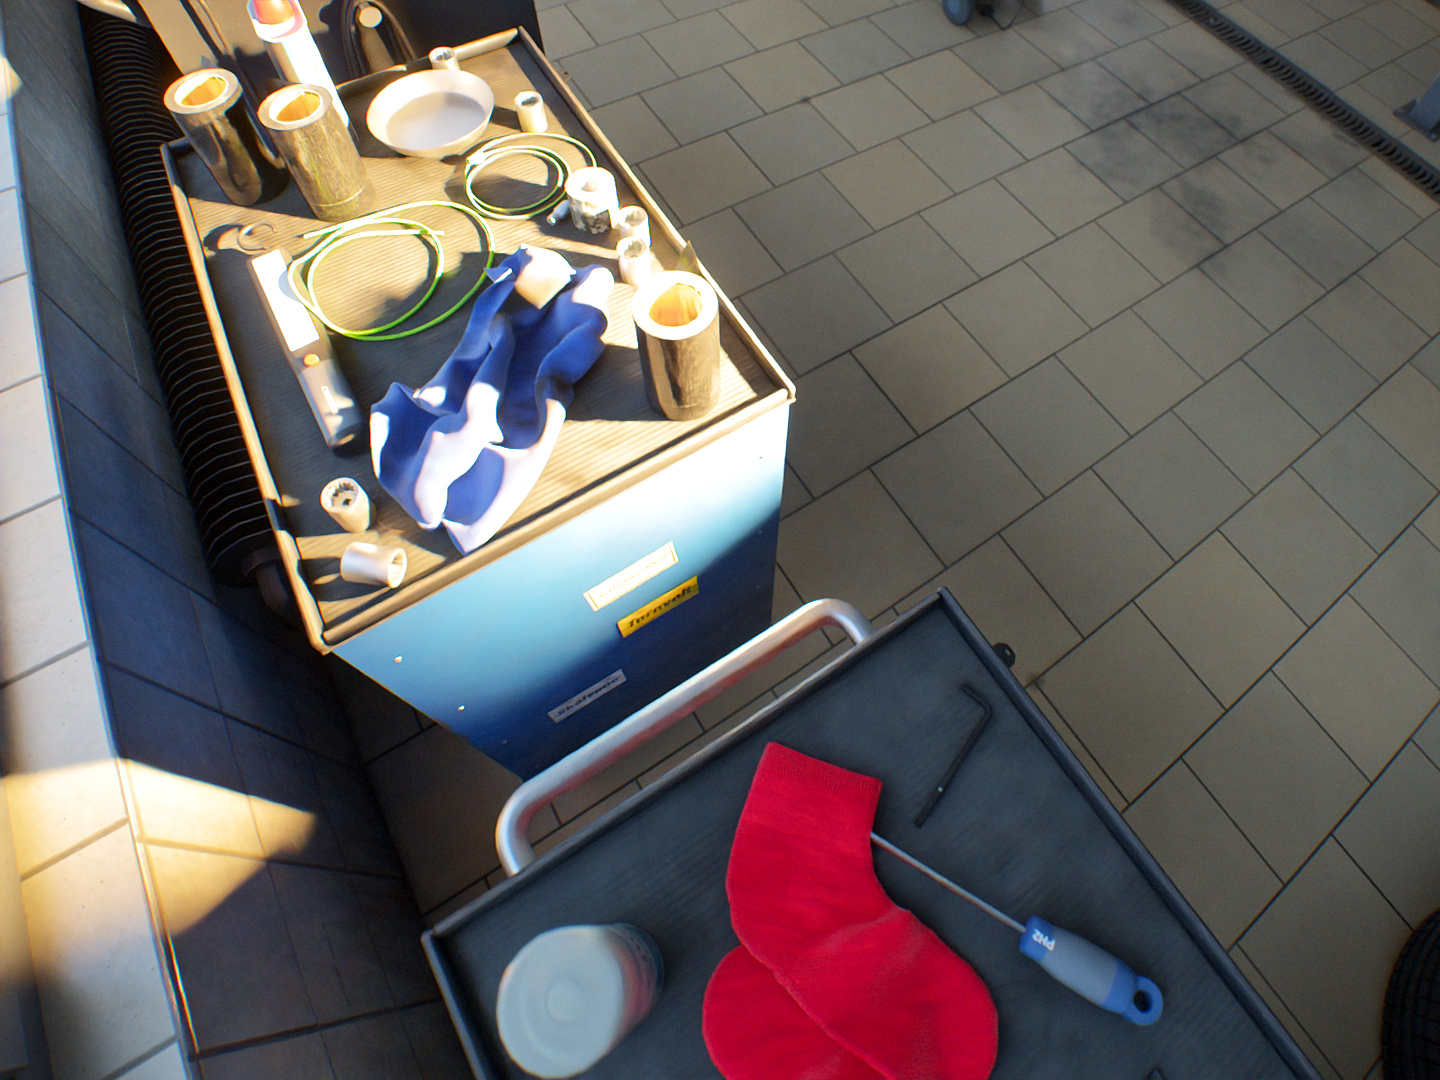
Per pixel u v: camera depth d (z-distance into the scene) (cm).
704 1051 52.1
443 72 100.4
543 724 109.9
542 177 96.5
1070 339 212.4
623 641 104.6
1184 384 207.4
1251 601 175.3
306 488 72.1
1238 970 55.5
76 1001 64.2
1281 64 296.5
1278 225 245.1
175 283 139.6
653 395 77.4
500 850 62.4
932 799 61.9
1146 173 252.6
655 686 127.8
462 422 71.2
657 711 69.3
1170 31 301.0
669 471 78.4
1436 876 145.7
